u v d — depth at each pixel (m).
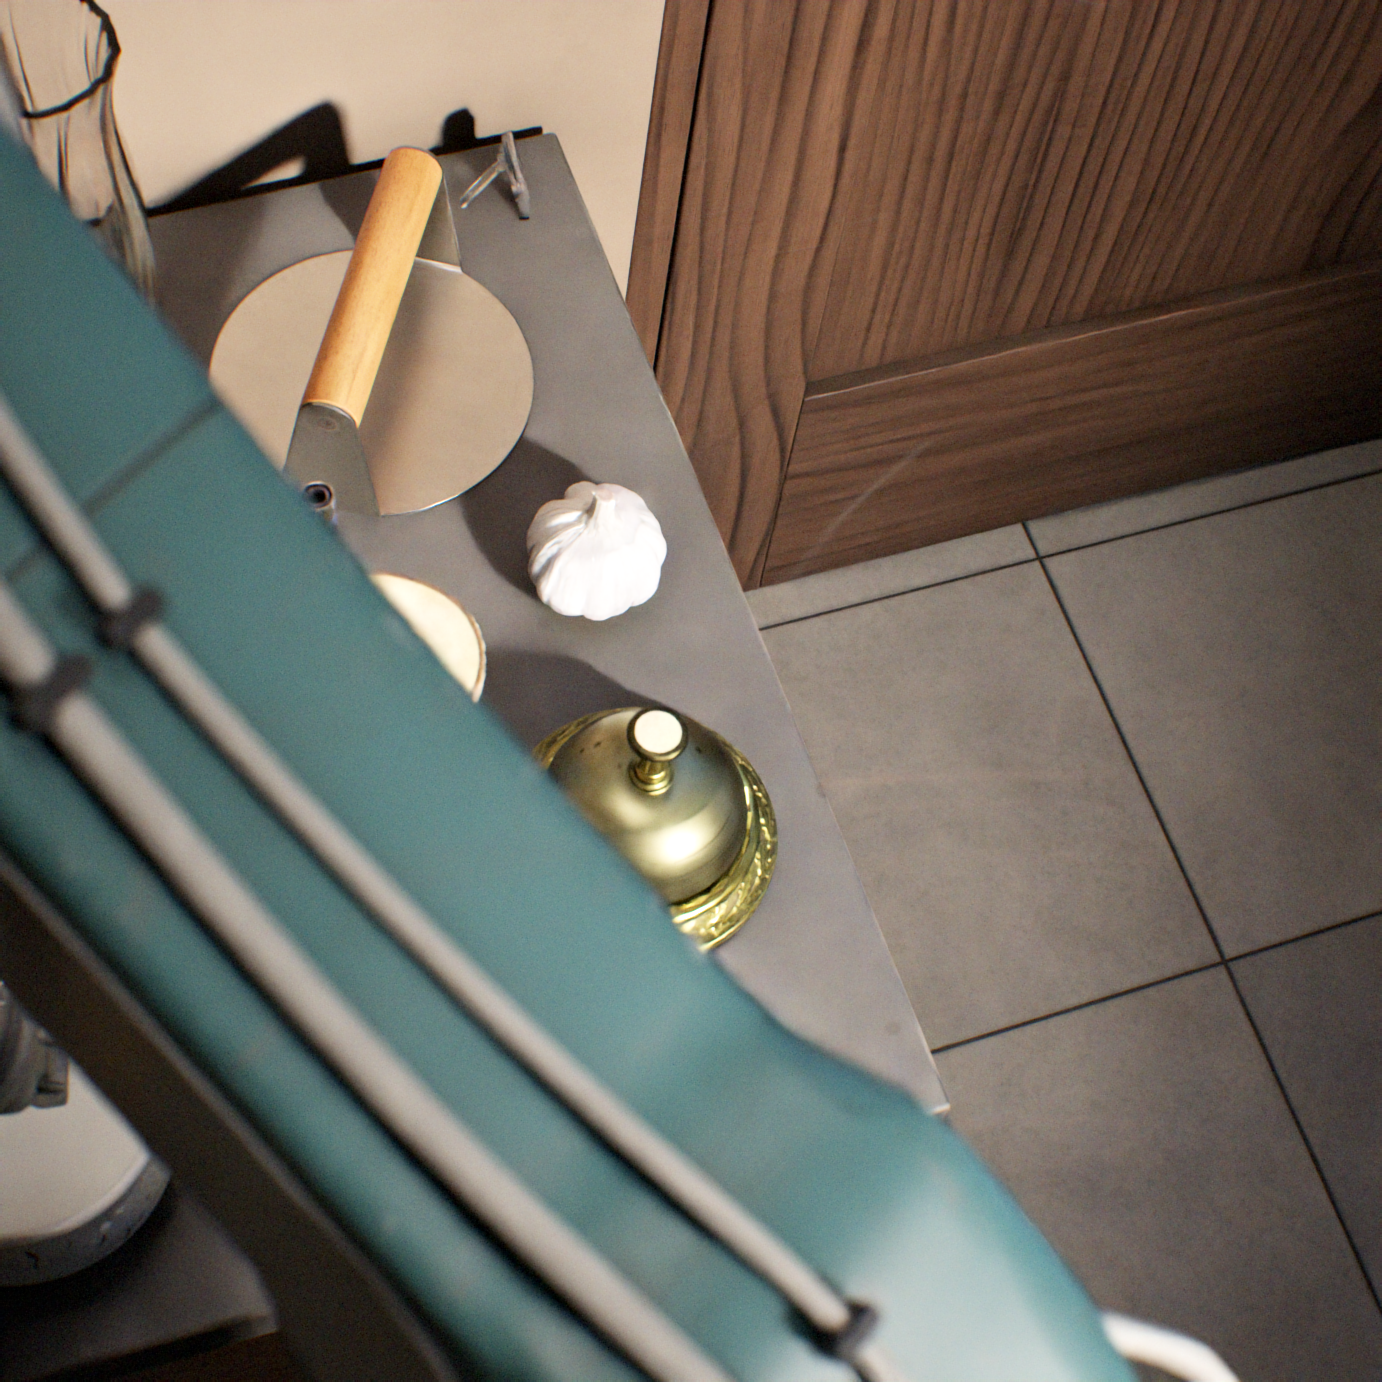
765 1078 0.384
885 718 1.723
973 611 1.768
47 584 0.349
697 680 1.123
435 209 1.176
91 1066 0.399
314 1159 0.357
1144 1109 1.614
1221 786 1.726
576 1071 0.367
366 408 1.167
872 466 1.659
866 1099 0.386
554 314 1.204
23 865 0.349
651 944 0.382
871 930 1.077
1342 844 1.715
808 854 1.090
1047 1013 1.638
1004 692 1.742
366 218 1.130
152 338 0.360
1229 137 1.495
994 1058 1.619
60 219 0.356
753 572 1.724
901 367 1.583
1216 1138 1.609
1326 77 1.475
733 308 1.457
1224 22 1.398
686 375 1.498
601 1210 0.371
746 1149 0.379
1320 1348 1.552
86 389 0.355
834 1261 0.377
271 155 1.216
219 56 1.147
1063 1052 1.626
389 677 0.370
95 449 0.354
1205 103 1.458
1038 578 1.786
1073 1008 1.643
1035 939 1.660
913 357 1.586
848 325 1.532
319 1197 0.363
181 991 0.352
